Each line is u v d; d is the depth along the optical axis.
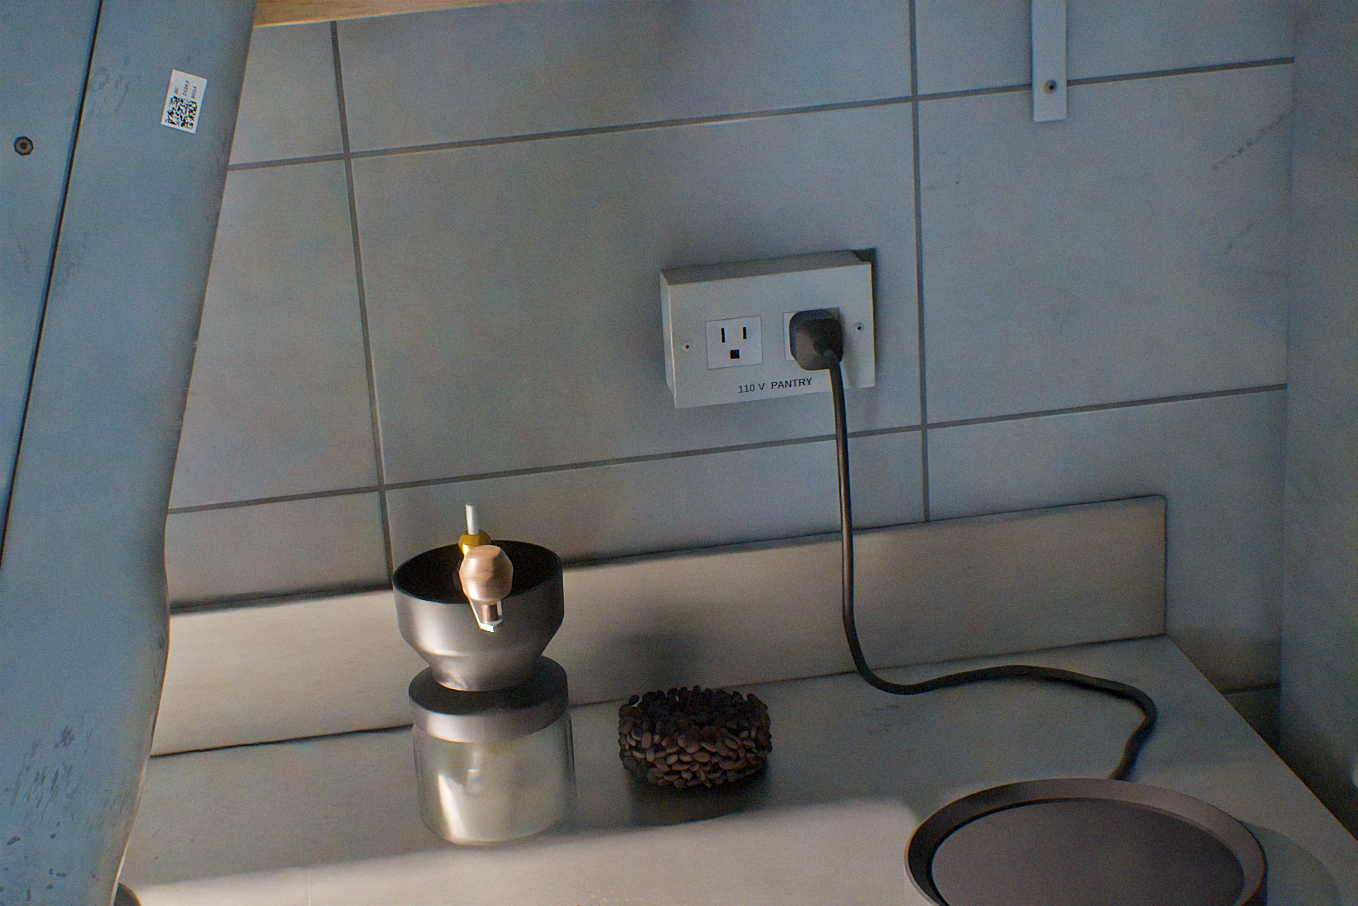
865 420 1.501
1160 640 1.549
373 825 1.394
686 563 1.503
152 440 0.555
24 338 0.546
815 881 1.292
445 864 1.343
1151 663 1.517
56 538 0.544
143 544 0.552
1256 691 1.591
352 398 1.461
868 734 1.455
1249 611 1.572
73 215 0.551
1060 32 1.432
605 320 1.463
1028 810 1.314
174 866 1.366
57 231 0.550
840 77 1.432
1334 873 1.257
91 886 0.548
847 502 1.383
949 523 1.518
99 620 0.541
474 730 1.327
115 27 0.556
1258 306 1.506
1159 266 1.491
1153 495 1.539
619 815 1.382
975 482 1.522
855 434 1.503
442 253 1.439
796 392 1.442
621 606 1.507
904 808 1.362
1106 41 1.443
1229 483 1.542
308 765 1.476
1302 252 1.400
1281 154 1.477
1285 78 1.462
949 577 1.525
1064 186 1.468
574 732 1.490
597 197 1.439
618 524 1.505
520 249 1.443
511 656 1.318
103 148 0.554
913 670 1.536
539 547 1.369
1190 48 1.450
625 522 1.505
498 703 1.328
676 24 1.412
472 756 1.469
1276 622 1.576
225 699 1.497
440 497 1.486
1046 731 1.439
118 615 0.543
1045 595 1.537
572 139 1.426
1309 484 1.427
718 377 1.434
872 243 1.466
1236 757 1.388
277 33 1.388
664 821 1.370
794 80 1.430
